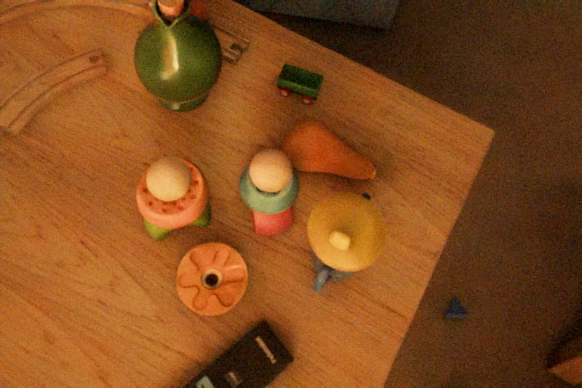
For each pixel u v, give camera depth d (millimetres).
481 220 1243
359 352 687
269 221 734
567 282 1186
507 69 1445
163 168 657
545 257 1210
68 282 713
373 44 1466
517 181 1293
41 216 752
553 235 1234
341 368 677
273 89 864
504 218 1248
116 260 728
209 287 701
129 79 862
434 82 1416
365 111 852
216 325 695
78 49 885
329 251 635
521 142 1343
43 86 835
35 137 808
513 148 1334
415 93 872
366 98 863
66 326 688
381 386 671
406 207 780
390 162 812
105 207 762
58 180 778
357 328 700
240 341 670
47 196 766
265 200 694
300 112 846
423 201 785
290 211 743
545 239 1229
